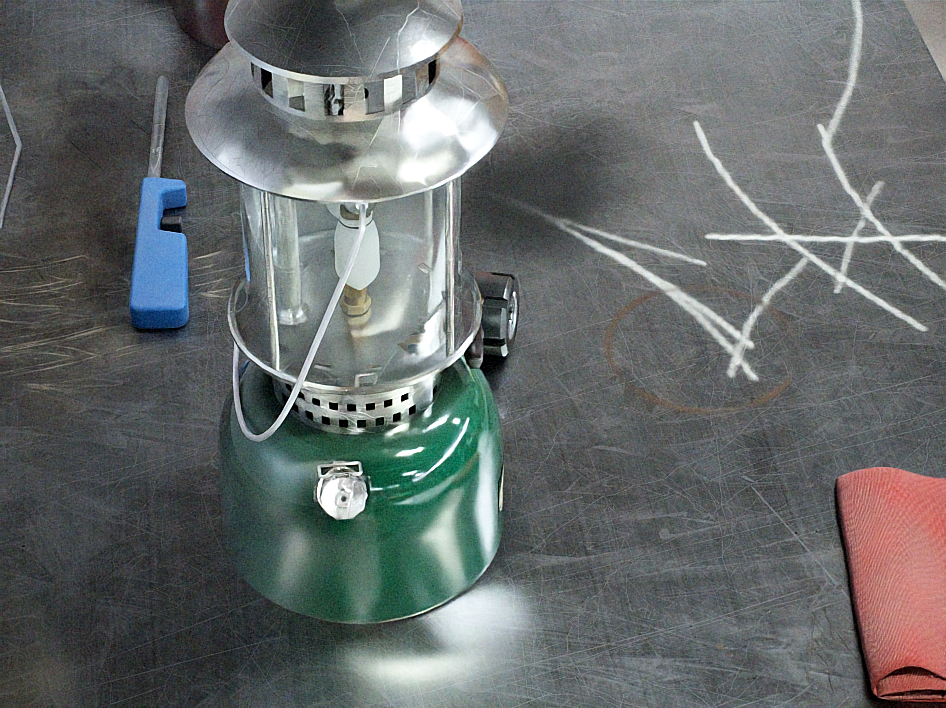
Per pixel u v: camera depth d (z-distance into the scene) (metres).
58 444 1.344
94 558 1.275
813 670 1.216
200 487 1.318
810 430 1.357
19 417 1.362
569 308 1.440
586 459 1.337
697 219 1.509
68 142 1.570
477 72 1.108
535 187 1.534
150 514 1.301
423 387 1.196
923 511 1.286
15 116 1.593
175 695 1.201
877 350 1.411
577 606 1.250
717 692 1.205
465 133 1.078
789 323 1.430
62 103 1.605
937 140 1.577
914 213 1.515
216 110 1.084
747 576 1.268
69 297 1.446
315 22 1.052
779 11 1.699
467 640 1.231
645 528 1.295
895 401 1.376
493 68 1.129
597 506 1.308
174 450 1.341
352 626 1.238
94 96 1.612
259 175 1.062
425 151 1.065
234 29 1.065
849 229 1.502
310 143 1.061
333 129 1.064
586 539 1.288
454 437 1.205
